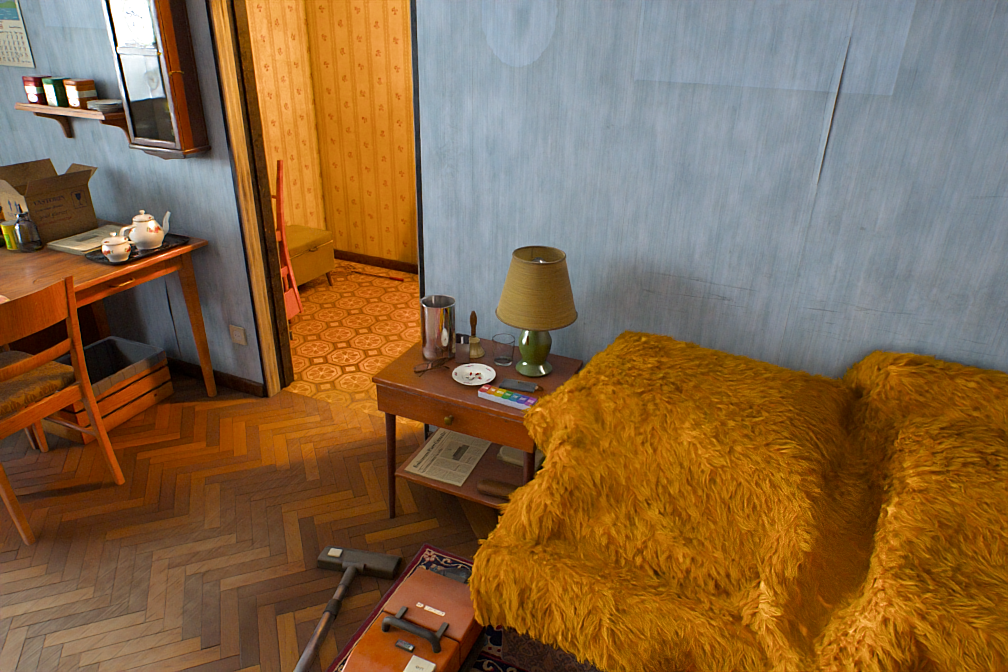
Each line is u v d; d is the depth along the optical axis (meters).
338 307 4.106
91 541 2.286
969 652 1.235
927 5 1.604
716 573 1.548
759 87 1.816
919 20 1.621
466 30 2.083
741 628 1.497
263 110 4.069
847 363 2.005
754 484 1.538
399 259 4.676
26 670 1.843
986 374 1.721
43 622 1.985
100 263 2.572
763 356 2.101
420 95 2.232
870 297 1.907
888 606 1.304
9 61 2.969
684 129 1.936
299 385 3.255
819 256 1.920
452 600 1.805
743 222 1.969
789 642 1.435
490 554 1.712
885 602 1.308
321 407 3.082
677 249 2.080
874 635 1.303
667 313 2.176
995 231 1.724
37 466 2.644
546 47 2.005
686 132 1.937
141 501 2.475
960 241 1.765
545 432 1.837
